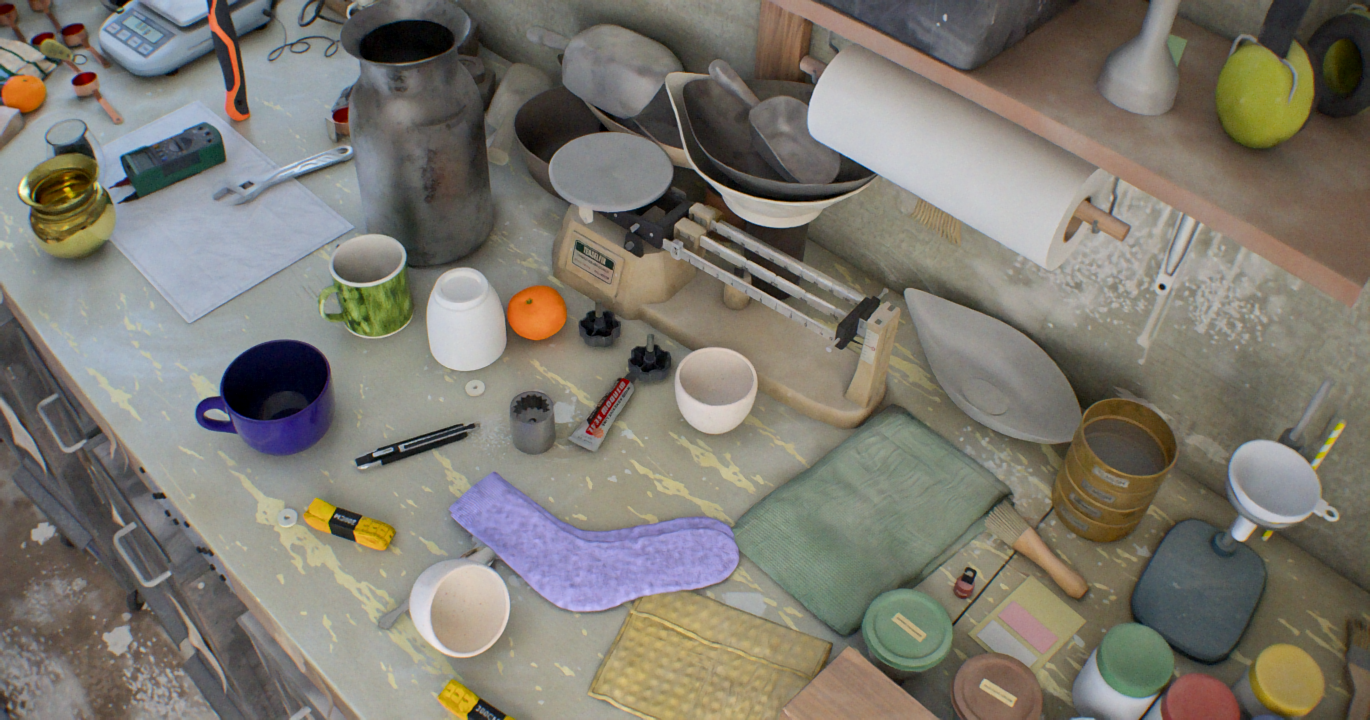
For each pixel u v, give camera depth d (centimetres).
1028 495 122.0
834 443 126.3
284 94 170.5
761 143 125.7
